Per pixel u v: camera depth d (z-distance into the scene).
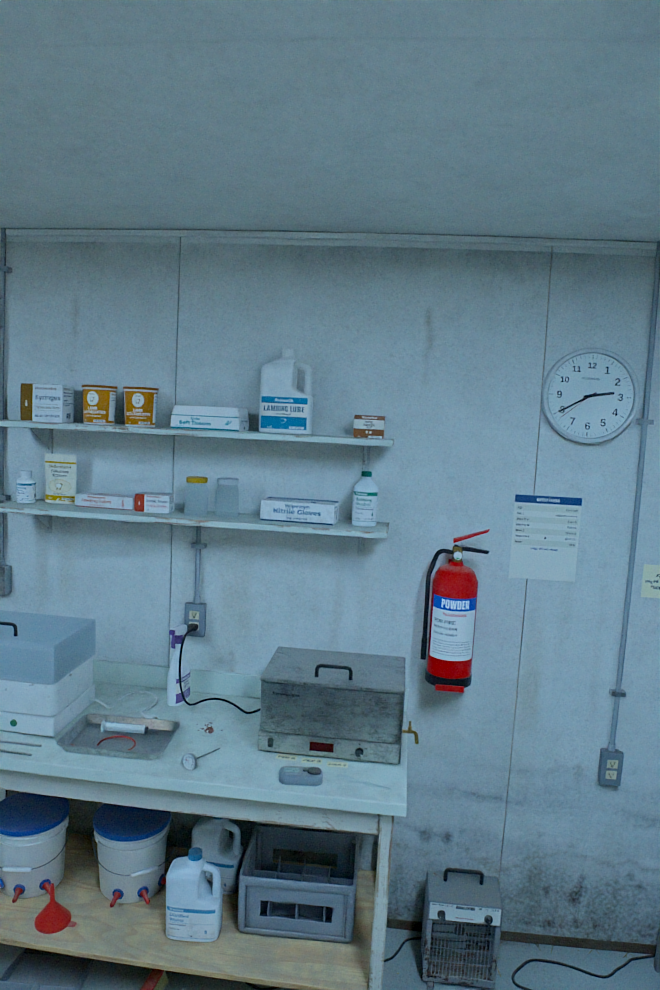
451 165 1.583
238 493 2.349
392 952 2.333
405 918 2.437
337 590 2.344
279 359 2.169
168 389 2.341
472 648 2.186
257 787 1.812
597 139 1.386
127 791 1.897
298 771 1.855
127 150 1.580
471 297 2.201
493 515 2.261
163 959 1.956
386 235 2.190
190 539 2.384
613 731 2.259
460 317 2.211
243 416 2.212
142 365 2.343
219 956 1.982
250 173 1.704
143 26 1.050
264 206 1.975
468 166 1.583
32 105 1.349
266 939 2.061
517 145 1.444
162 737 2.056
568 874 2.354
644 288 2.139
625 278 2.142
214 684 2.408
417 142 1.461
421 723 2.358
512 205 1.847
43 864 2.176
